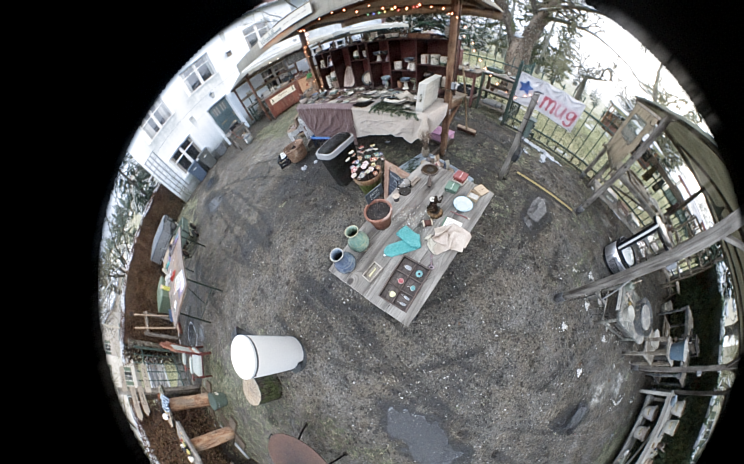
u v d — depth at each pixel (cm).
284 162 211.0
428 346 159.8
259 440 122.9
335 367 154.1
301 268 176.9
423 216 104.1
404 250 98.1
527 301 168.8
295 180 209.9
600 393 139.6
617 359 148.6
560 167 220.5
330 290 171.3
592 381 144.9
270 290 171.0
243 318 162.4
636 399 127.0
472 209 105.4
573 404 140.0
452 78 103.4
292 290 171.2
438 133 208.1
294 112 289.7
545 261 179.0
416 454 133.4
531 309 166.9
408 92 132.5
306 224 189.9
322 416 140.9
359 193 198.5
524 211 193.8
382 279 95.2
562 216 194.6
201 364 122.3
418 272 95.0
